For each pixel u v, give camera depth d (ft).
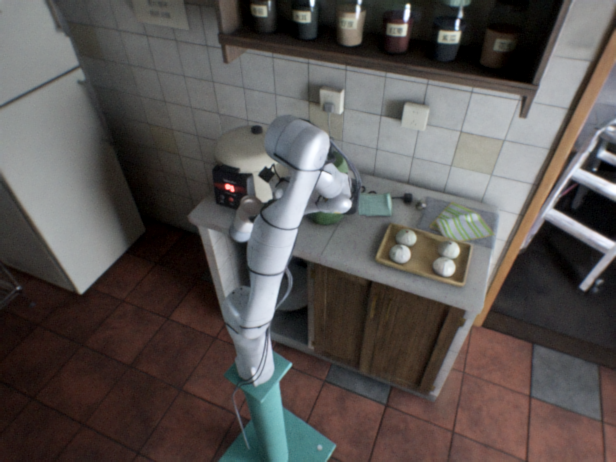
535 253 8.344
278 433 4.710
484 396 6.270
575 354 6.745
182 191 7.950
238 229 4.358
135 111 6.997
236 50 4.814
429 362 5.377
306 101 5.562
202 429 5.934
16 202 5.973
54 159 6.215
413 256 4.710
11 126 5.502
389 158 5.642
